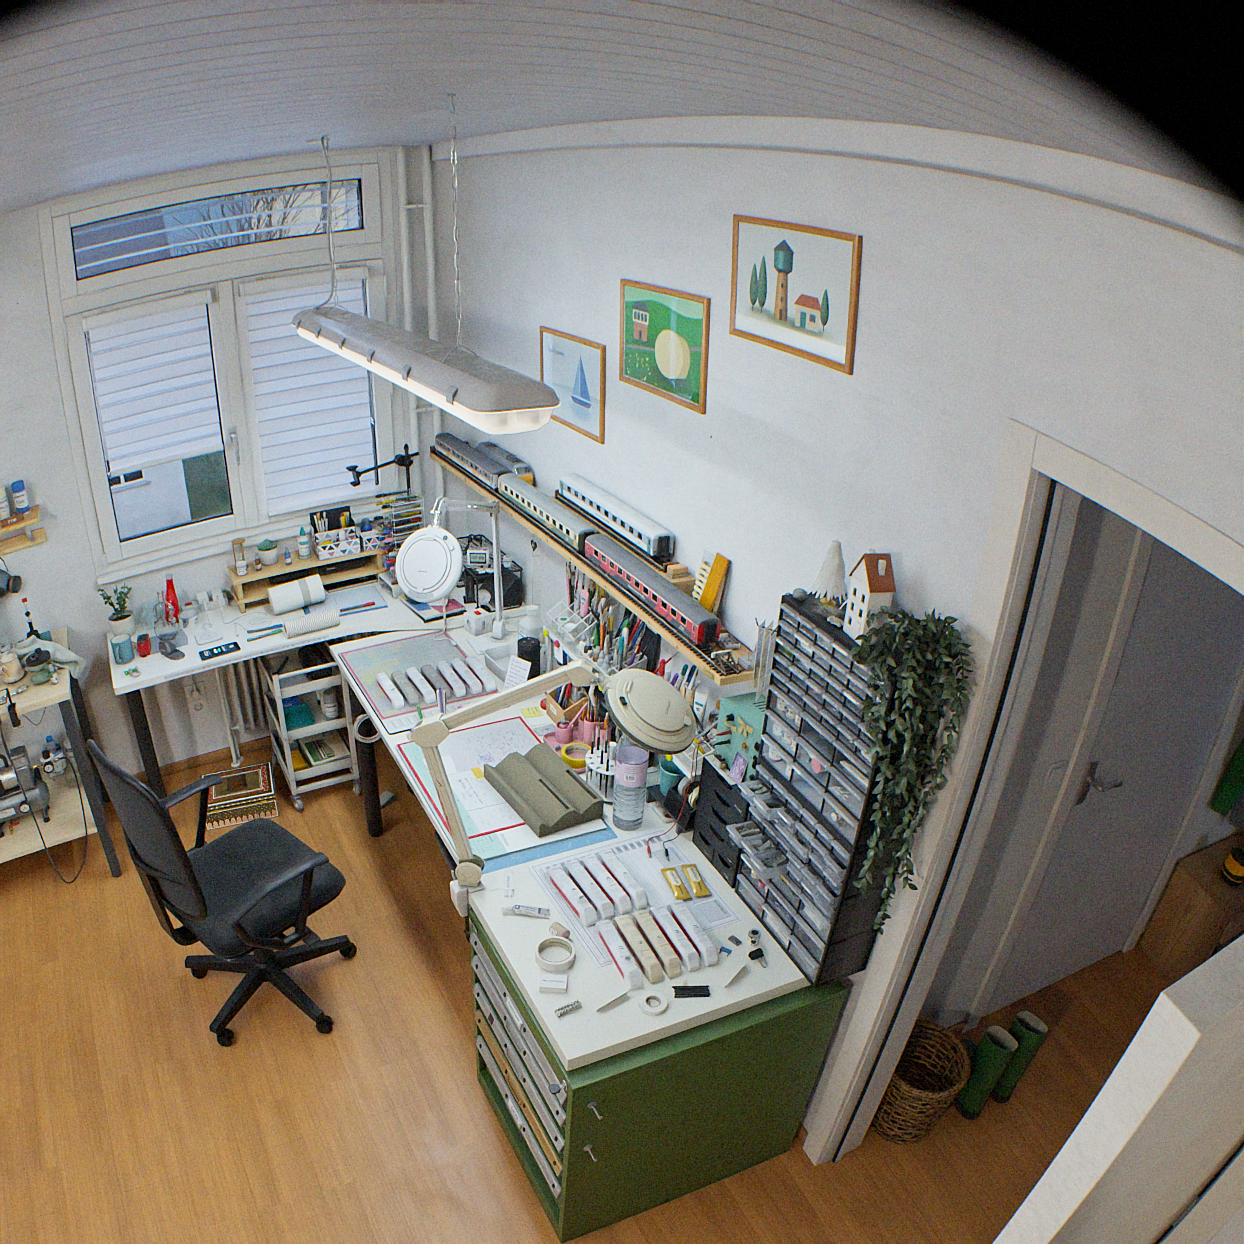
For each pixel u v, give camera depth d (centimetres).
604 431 259.6
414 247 293.6
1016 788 226.9
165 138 133.2
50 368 276.1
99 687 377.1
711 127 142.2
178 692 394.5
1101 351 103.6
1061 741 221.3
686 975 228.0
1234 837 312.5
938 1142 278.6
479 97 127.1
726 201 164.7
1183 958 311.1
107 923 353.6
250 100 103.5
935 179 112.2
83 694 376.0
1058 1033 305.9
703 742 236.9
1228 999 49.1
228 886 292.1
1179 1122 64.1
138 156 156.5
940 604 165.5
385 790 404.2
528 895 247.8
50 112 73.5
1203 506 100.2
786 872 220.8
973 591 155.7
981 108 68.9
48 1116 292.3
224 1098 297.5
